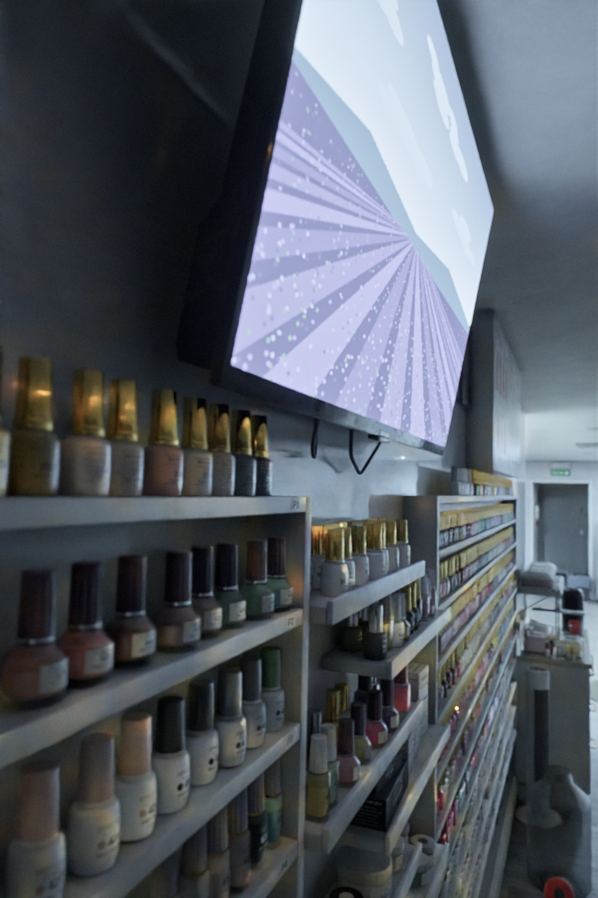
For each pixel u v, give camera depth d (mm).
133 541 508
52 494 351
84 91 464
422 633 1031
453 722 1534
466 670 1664
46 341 429
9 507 310
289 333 552
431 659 1287
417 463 1442
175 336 570
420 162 791
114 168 494
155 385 542
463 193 1021
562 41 873
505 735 2726
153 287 540
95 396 389
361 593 744
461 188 1003
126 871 390
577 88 973
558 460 11405
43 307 427
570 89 975
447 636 1449
